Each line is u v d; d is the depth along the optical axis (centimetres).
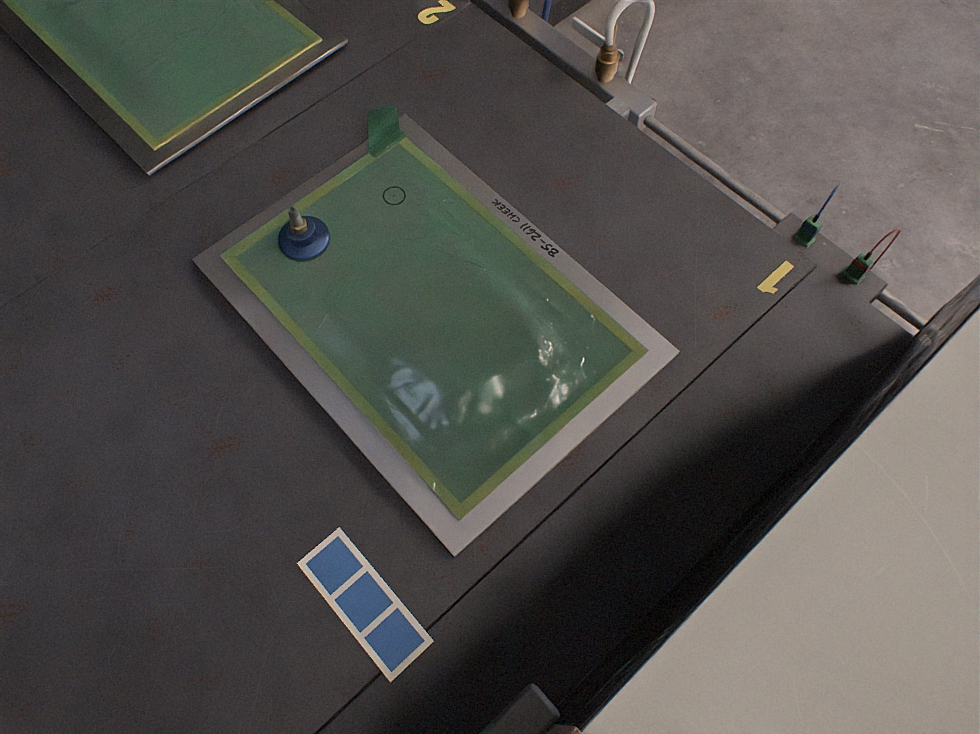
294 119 96.9
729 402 78.8
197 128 94.3
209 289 86.2
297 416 79.2
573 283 83.4
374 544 73.2
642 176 91.8
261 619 70.5
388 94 98.4
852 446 34.8
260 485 76.1
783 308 83.5
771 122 177.8
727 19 192.7
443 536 71.6
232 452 77.6
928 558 32.5
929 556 32.6
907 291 157.3
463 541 71.4
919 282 158.2
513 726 41.8
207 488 76.0
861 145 174.2
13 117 98.1
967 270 159.2
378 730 66.2
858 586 32.1
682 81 184.0
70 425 79.3
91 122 97.5
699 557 72.0
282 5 103.5
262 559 72.9
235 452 77.6
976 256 160.6
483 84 98.8
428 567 72.2
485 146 94.3
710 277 85.4
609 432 77.7
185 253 88.4
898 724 29.8
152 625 70.4
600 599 70.6
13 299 86.3
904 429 35.1
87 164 94.5
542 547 72.8
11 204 92.0
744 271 85.6
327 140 95.3
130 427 79.1
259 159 94.2
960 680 30.5
